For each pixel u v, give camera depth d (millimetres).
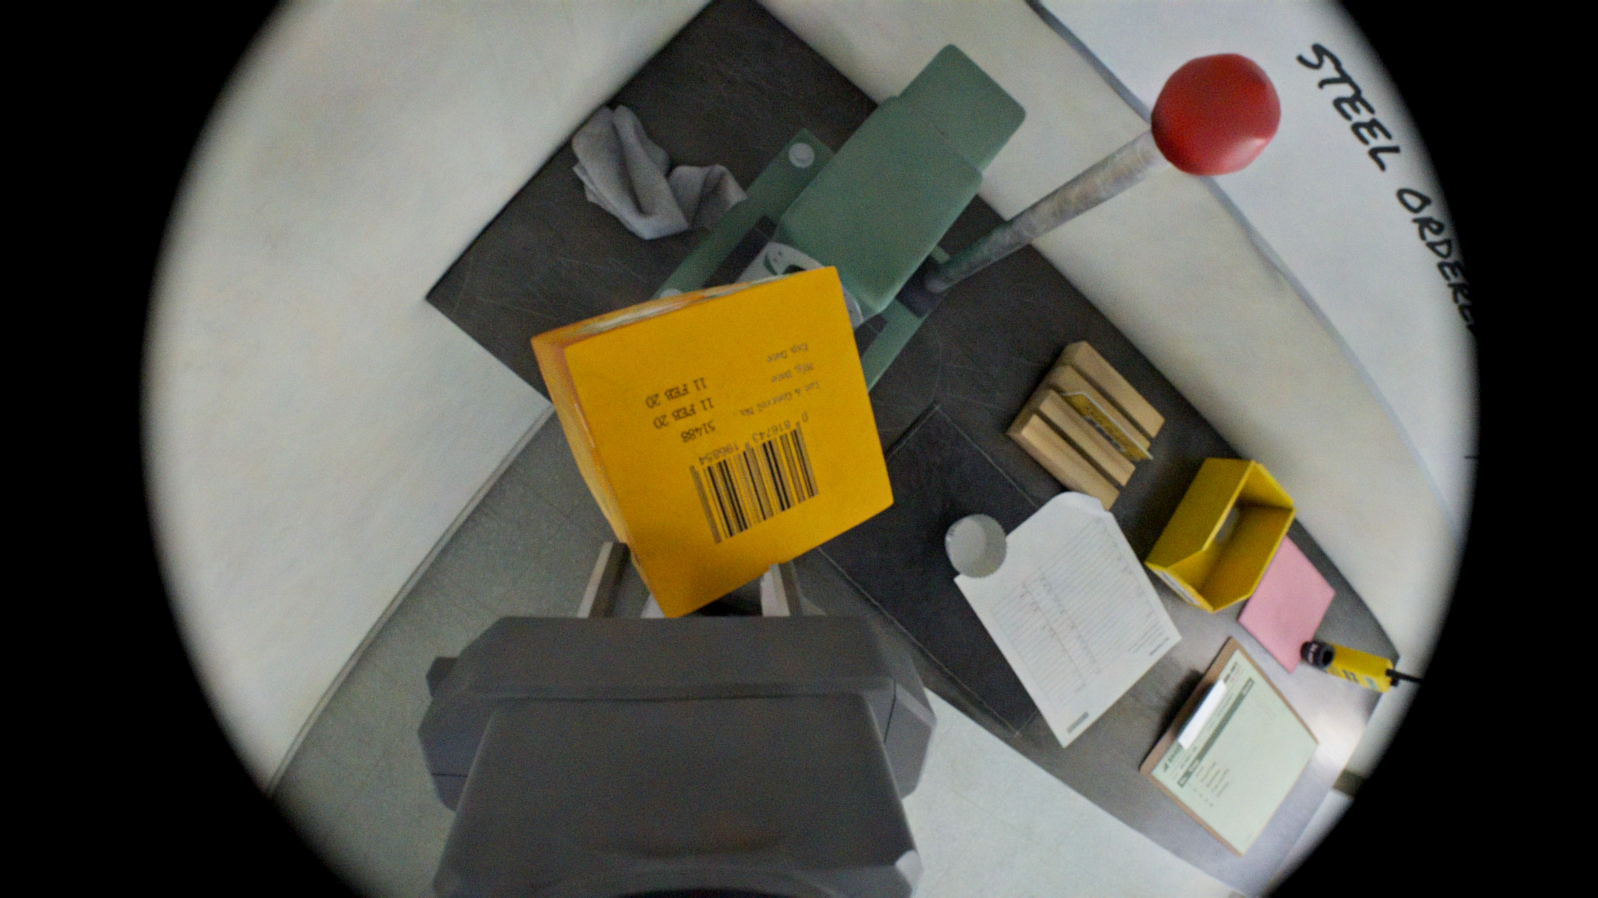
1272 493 691
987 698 665
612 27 516
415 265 517
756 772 105
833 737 115
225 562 517
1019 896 1637
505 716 110
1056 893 1663
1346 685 799
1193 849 729
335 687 1267
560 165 595
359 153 361
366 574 986
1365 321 439
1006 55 499
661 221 584
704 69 628
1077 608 691
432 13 330
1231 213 459
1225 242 503
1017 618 675
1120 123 479
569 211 595
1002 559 643
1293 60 323
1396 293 395
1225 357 629
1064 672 685
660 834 90
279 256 356
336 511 708
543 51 458
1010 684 671
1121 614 704
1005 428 685
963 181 390
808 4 601
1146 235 566
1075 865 1678
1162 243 560
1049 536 686
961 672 659
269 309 379
